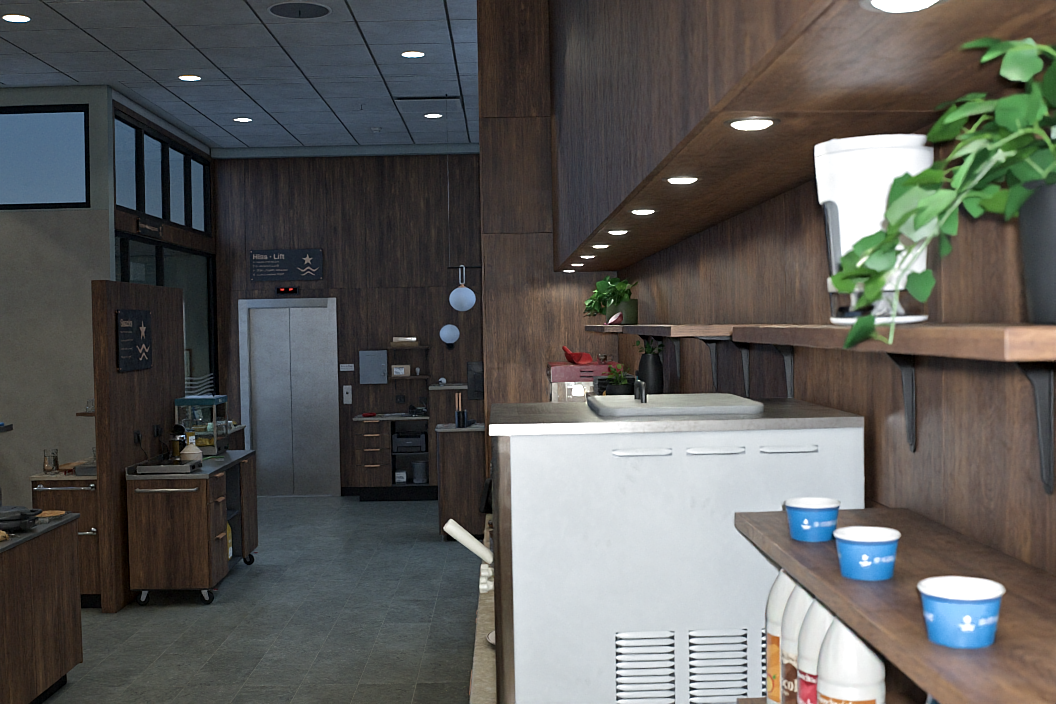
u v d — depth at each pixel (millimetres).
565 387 6499
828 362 2301
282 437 12608
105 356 7387
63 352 9046
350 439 12524
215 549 7666
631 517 2013
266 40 7747
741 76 1382
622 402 2279
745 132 1774
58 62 8187
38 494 7518
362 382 12428
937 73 1357
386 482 12041
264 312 12575
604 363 5872
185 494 7541
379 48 8054
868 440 2053
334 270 12481
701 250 3743
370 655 6394
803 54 1253
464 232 12497
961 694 931
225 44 7823
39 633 5409
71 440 9063
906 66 1318
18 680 5151
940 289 1698
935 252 1714
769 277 2797
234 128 11119
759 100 1516
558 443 2008
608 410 2122
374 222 12477
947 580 1129
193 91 9341
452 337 12277
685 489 2014
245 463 8626
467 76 9032
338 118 10791
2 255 9021
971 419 1592
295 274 12454
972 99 1118
